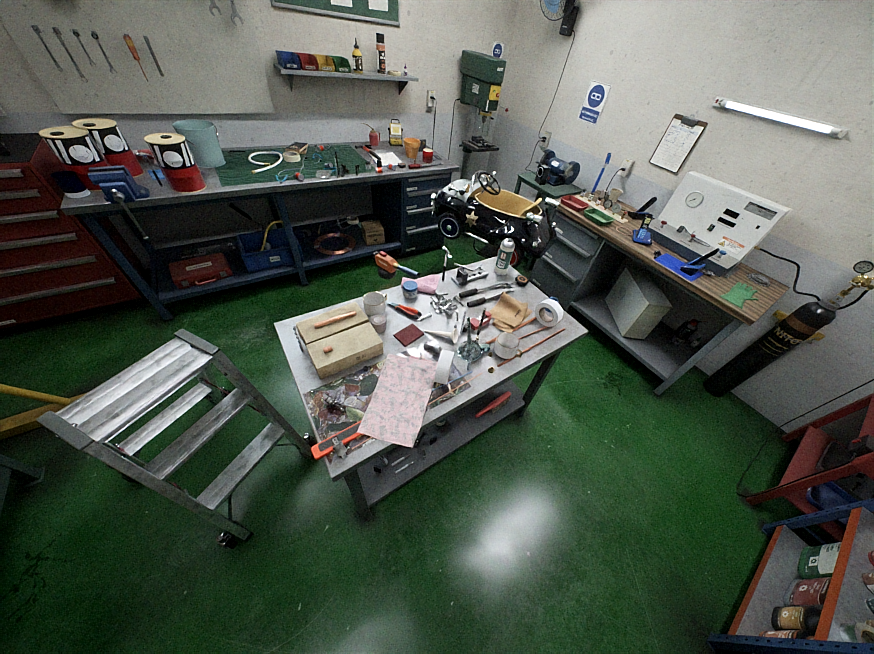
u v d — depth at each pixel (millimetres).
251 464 1305
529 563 1427
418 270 2906
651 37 2047
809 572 1388
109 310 2095
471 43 2719
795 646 1028
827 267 1746
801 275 1841
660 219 2195
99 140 1584
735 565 1536
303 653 1141
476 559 1411
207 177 1869
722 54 1807
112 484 1423
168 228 2339
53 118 1723
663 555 1524
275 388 1868
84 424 911
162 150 1548
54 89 1646
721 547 1585
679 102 2040
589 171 2697
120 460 928
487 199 2278
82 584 1188
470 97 2778
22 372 1728
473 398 1047
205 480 1484
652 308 2135
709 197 1927
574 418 2005
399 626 1225
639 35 2096
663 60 2036
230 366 1179
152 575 1231
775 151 1762
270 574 1281
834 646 943
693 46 1896
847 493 1625
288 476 1544
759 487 1844
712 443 2014
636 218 2315
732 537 1626
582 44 2406
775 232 1871
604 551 1502
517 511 1574
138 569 1238
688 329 2259
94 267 1885
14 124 1664
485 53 2845
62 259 1781
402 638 1203
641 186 2396
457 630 1240
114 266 1937
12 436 1503
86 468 1453
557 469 1754
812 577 1376
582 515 1602
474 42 2728
